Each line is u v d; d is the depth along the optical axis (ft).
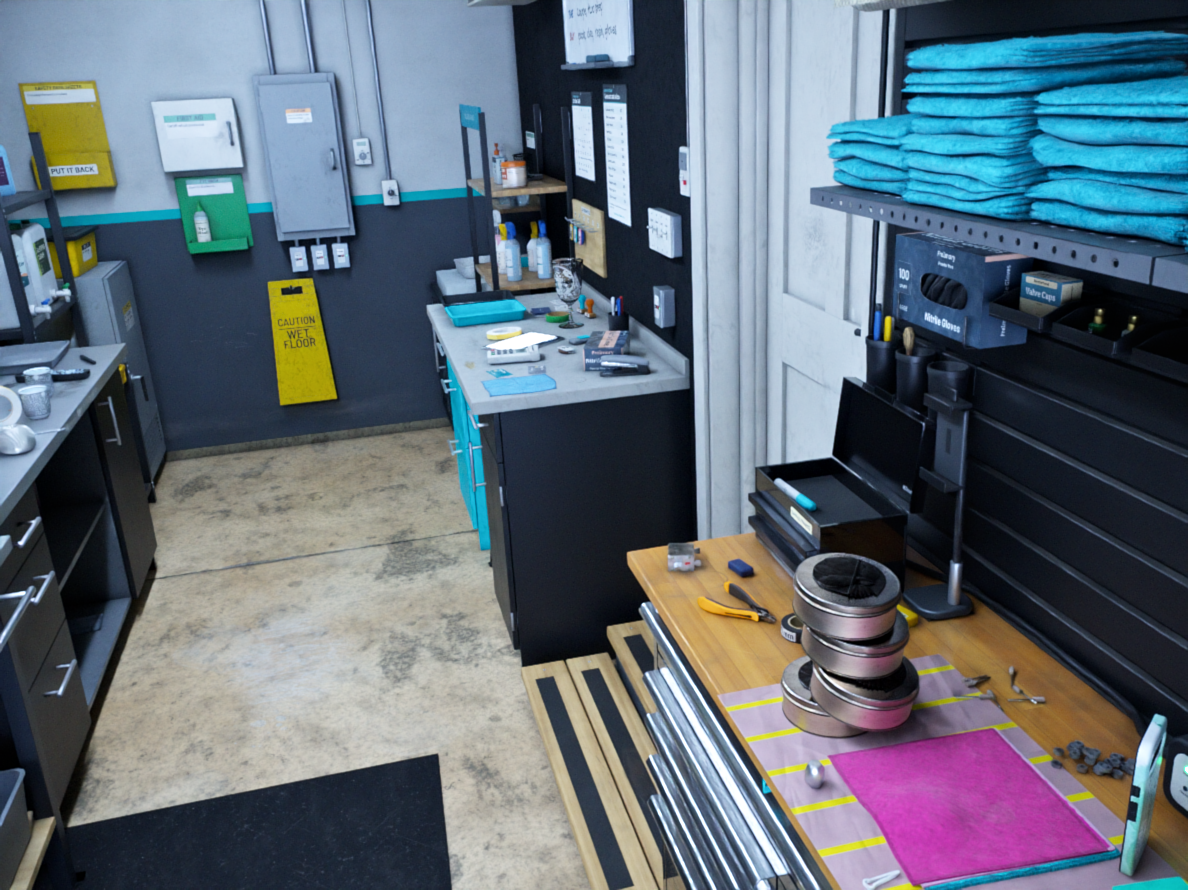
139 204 15.955
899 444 5.427
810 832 3.773
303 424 17.611
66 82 15.220
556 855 8.115
